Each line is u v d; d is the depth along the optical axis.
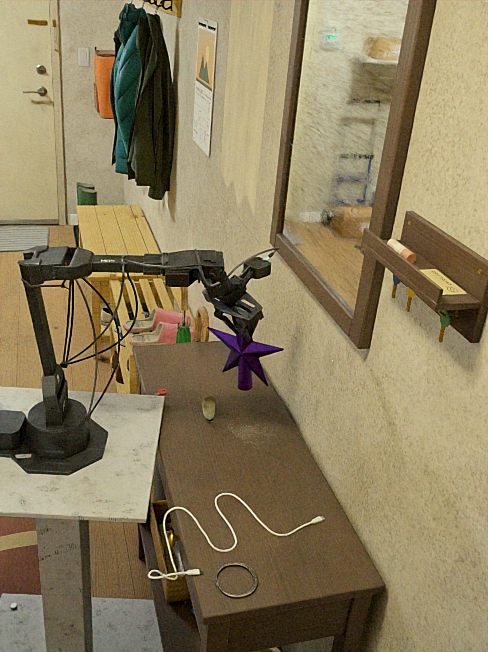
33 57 4.469
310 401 1.577
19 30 4.373
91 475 1.393
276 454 1.536
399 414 1.170
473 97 0.922
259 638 1.230
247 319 1.331
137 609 2.055
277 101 1.684
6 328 3.575
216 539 1.289
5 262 4.345
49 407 1.369
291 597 1.182
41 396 1.630
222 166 2.232
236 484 1.434
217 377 1.809
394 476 1.200
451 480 1.025
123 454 1.462
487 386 0.927
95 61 4.363
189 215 2.790
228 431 1.599
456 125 0.964
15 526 2.330
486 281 0.895
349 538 1.320
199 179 2.575
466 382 0.974
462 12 0.935
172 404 1.679
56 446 1.400
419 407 1.104
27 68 4.490
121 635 1.970
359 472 1.339
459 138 0.959
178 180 2.978
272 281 1.798
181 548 1.413
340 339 1.393
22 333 3.542
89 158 4.883
